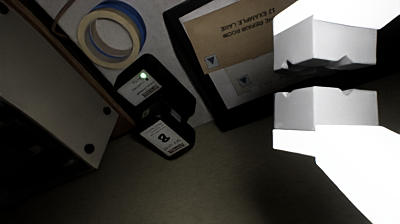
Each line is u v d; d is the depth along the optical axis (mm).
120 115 673
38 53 507
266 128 492
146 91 451
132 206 519
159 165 573
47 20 846
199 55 446
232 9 399
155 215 471
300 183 377
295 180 384
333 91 52
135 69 428
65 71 555
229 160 479
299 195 364
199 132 588
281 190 383
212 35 425
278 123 61
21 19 508
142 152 645
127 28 385
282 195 377
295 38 57
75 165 579
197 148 550
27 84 456
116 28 427
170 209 464
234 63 456
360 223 306
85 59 924
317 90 51
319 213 334
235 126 486
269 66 463
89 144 523
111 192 588
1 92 412
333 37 53
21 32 494
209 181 466
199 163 513
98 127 580
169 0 401
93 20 377
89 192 632
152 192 520
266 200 384
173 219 444
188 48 442
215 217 406
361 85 454
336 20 52
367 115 55
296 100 56
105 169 674
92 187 642
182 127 433
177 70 478
